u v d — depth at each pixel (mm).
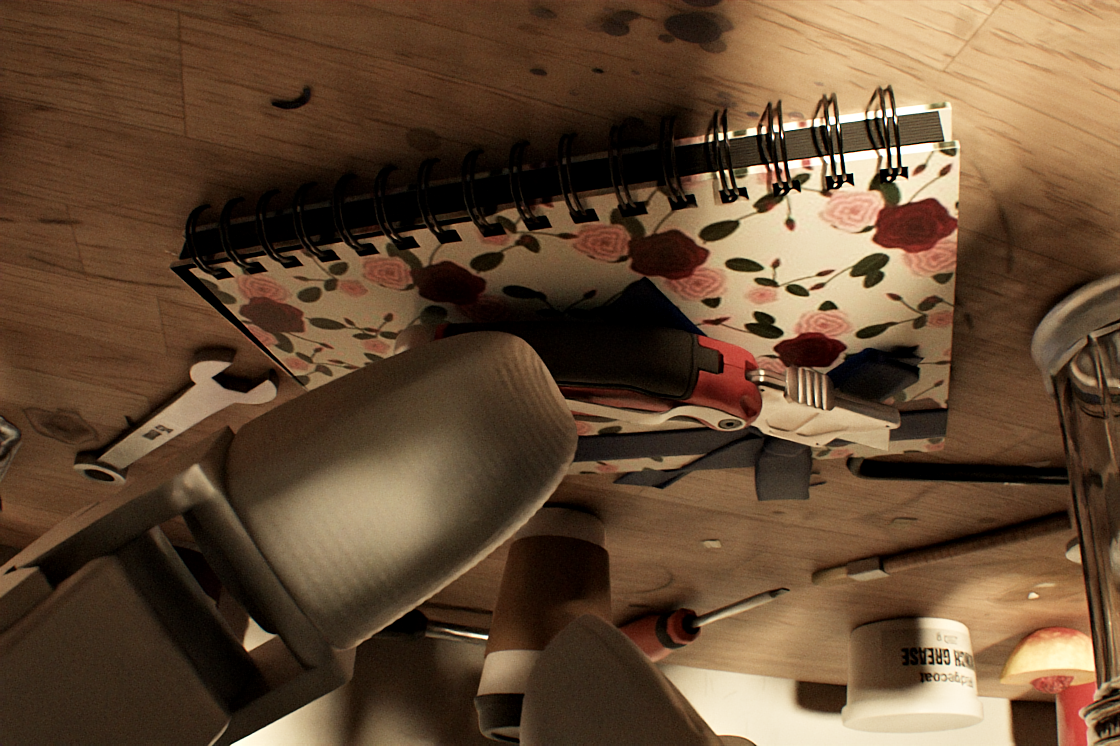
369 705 693
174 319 322
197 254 255
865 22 186
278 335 296
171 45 207
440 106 220
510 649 407
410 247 249
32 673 68
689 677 779
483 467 86
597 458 359
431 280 261
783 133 201
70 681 70
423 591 87
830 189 213
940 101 203
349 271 260
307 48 206
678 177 211
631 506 442
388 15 196
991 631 611
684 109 215
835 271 241
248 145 237
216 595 583
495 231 241
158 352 345
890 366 271
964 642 583
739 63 200
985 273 258
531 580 423
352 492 83
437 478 85
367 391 86
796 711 792
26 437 441
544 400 90
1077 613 565
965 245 248
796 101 209
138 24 201
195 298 308
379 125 228
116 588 76
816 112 211
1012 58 189
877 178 208
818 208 219
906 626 583
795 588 543
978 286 264
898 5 181
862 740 796
